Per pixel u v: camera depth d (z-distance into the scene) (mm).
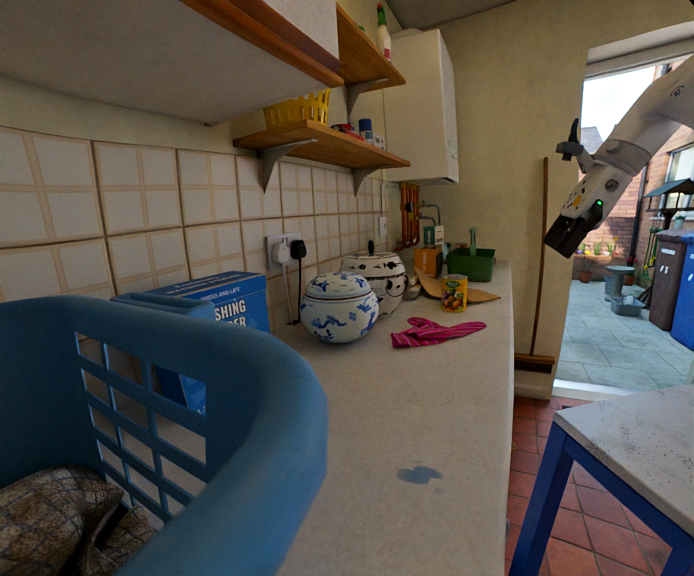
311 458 79
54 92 361
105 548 208
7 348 265
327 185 1019
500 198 1687
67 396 281
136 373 507
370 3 1212
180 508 294
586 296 3913
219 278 526
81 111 390
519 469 1304
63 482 244
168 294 428
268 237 781
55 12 230
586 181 451
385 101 1396
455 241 1886
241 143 649
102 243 439
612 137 412
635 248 4438
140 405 493
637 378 1885
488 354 622
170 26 260
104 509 251
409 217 1688
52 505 215
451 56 1584
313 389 107
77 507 229
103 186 429
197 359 171
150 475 222
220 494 60
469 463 343
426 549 243
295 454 76
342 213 1125
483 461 342
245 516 56
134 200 478
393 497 307
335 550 250
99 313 233
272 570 57
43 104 353
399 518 280
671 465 269
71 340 273
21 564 185
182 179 557
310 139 652
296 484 70
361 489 322
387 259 829
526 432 1549
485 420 419
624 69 1368
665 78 347
